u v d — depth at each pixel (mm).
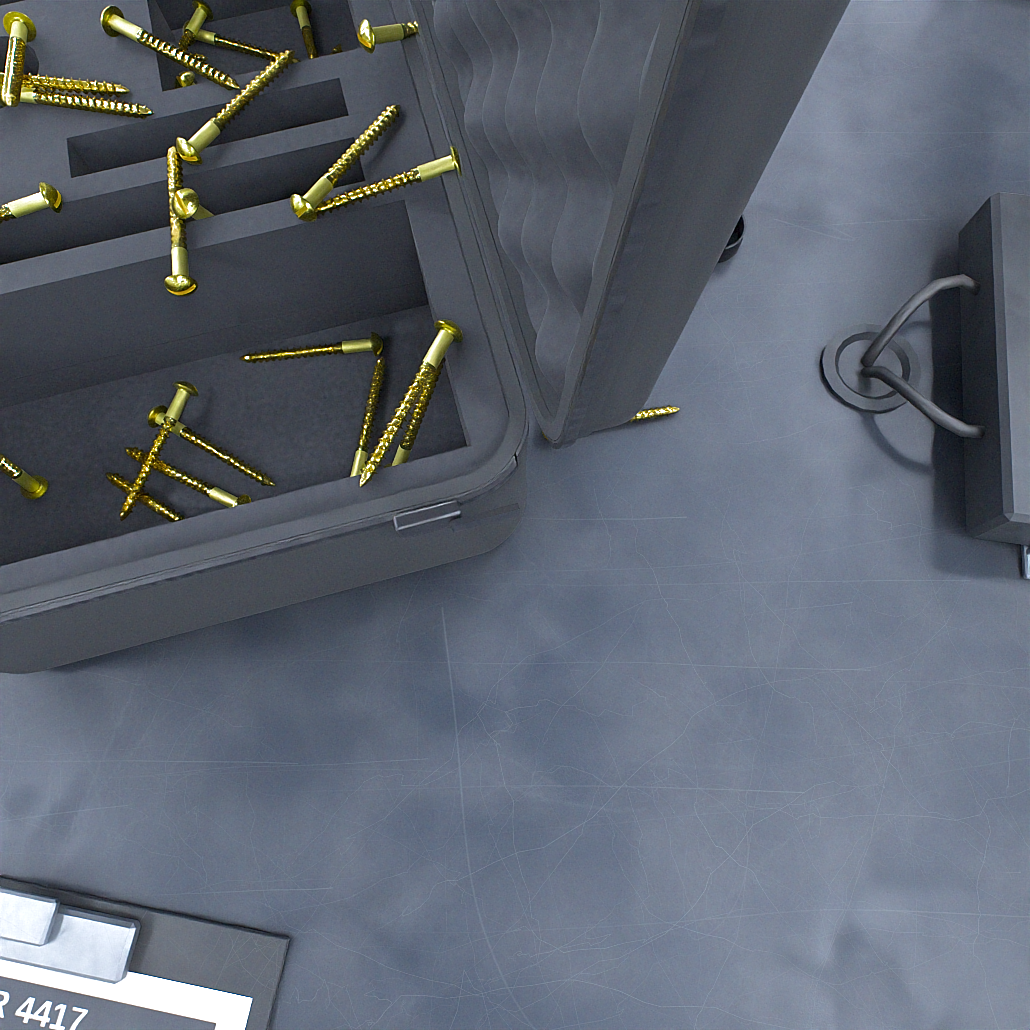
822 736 347
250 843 337
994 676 353
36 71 361
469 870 332
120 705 355
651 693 353
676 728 348
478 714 351
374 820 339
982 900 326
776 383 398
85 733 351
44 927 314
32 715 354
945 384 397
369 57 338
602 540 375
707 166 137
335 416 373
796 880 329
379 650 361
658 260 160
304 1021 316
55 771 347
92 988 318
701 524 377
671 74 113
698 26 104
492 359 293
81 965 314
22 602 260
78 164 333
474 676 357
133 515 360
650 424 393
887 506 378
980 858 331
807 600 365
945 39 464
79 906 328
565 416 229
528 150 225
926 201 430
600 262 165
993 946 321
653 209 139
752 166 141
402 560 333
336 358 383
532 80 213
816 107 450
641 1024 314
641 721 350
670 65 113
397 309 388
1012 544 371
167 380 380
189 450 369
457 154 305
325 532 266
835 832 335
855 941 322
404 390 377
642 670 356
